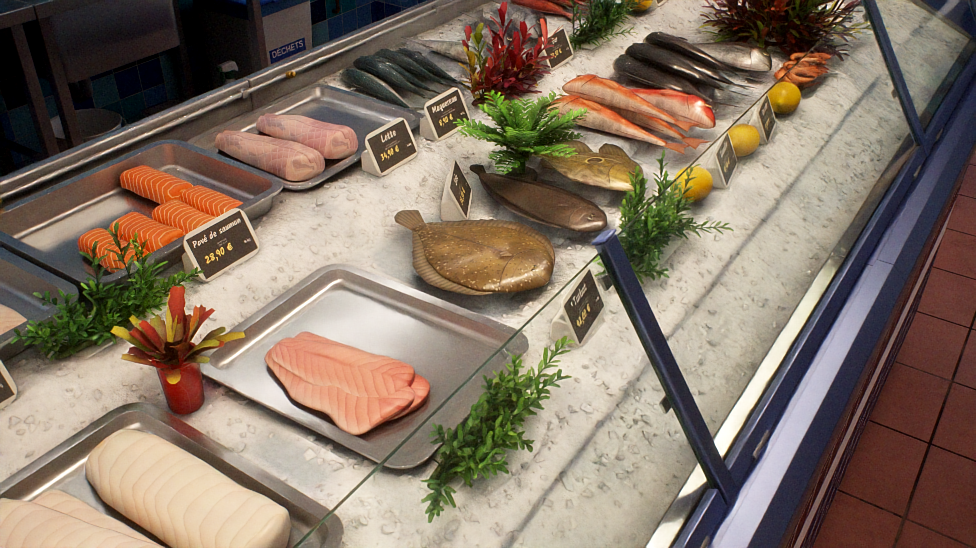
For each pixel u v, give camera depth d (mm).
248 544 797
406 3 4481
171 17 2958
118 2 2778
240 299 1140
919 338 2749
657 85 1699
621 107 1552
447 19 1989
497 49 1621
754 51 1810
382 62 1692
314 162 1363
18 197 1260
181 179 1318
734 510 1005
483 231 1254
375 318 1141
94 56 2767
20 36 2547
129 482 856
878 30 1667
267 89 1594
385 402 982
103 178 1310
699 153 1544
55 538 758
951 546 2100
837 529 2134
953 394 2539
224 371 1052
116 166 1323
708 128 1561
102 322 1027
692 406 981
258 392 995
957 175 1702
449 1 1974
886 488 2244
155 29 2920
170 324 973
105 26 2767
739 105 1723
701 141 1526
